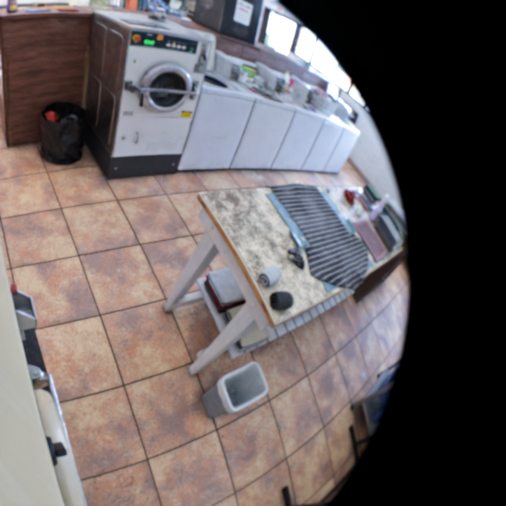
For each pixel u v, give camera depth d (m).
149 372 1.747
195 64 1.747
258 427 1.519
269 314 0.974
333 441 1.359
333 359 1.717
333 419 1.455
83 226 2.317
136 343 1.844
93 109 2.469
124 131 2.203
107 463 1.469
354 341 1.782
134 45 1.597
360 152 3.209
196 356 1.794
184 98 1.954
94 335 1.870
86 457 1.489
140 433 1.556
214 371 1.738
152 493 1.362
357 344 1.764
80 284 2.055
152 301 1.998
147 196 2.521
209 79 2.326
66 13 1.822
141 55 1.670
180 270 2.131
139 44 1.593
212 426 1.553
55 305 1.972
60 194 2.494
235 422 1.553
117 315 1.942
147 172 2.625
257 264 1.077
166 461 1.460
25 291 2.020
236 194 1.293
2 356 0.326
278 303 0.933
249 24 1.933
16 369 0.319
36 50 2.093
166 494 1.352
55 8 1.960
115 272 2.109
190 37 1.547
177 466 1.439
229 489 1.324
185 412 1.610
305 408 1.542
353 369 1.646
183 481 1.387
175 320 1.928
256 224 1.195
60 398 1.666
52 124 2.366
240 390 1.580
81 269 2.117
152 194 2.535
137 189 2.559
